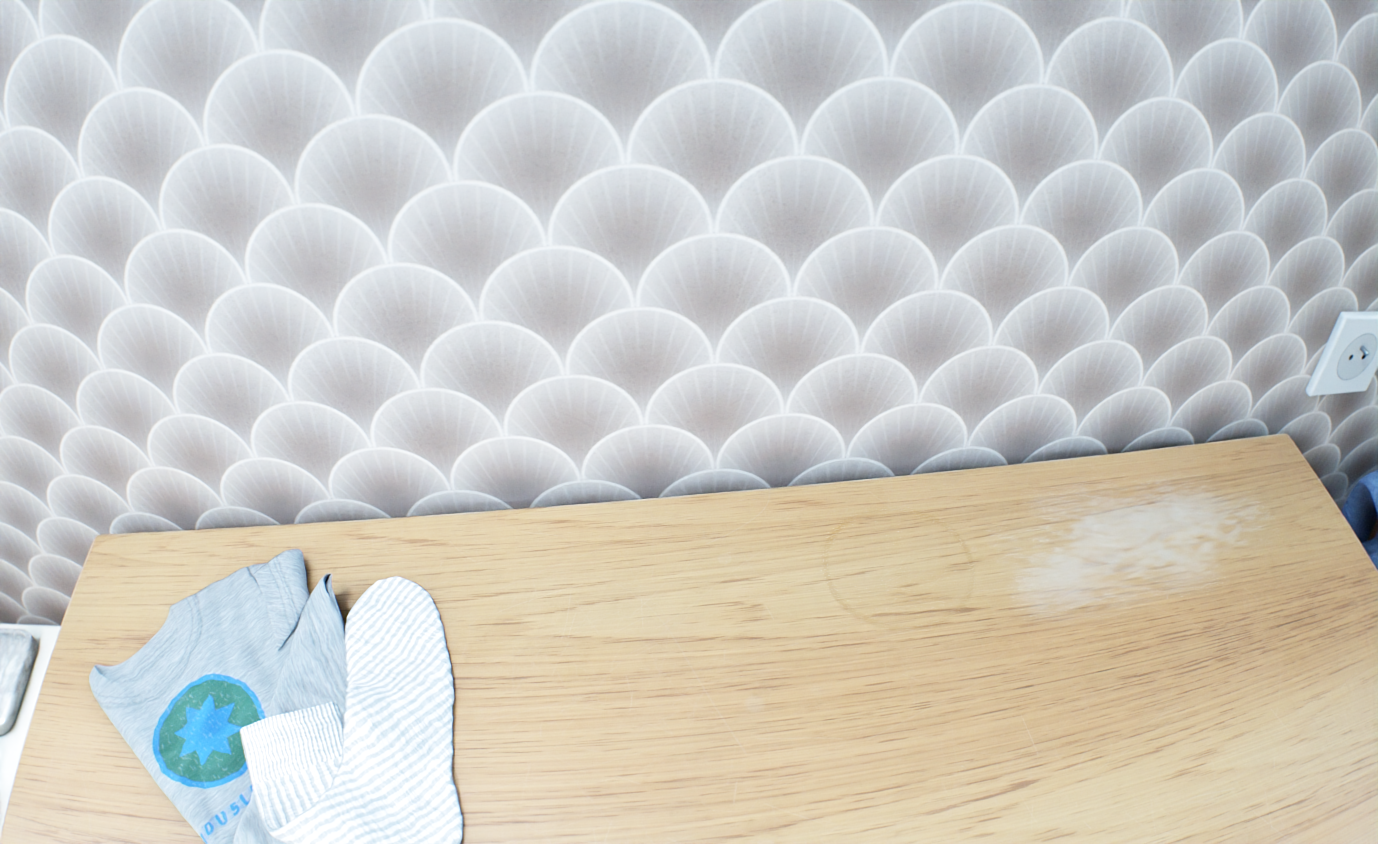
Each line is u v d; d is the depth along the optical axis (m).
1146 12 0.374
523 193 0.421
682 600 0.496
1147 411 0.582
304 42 0.346
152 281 0.418
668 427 0.541
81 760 0.389
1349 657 0.434
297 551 0.505
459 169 0.407
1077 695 0.438
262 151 0.380
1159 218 0.467
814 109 0.407
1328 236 0.484
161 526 0.552
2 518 0.526
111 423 0.481
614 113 0.398
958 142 0.425
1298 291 0.516
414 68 0.366
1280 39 0.382
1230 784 0.384
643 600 0.496
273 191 0.397
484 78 0.376
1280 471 0.562
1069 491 0.554
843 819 0.393
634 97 0.393
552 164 0.412
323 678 0.442
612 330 0.486
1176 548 0.513
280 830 0.346
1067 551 0.516
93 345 0.438
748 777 0.412
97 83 0.331
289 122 0.373
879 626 0.480
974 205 0.453
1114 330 0.525
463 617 0.486
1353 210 0.469
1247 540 0.514
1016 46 0.388
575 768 0.416
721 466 0.570
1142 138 0.428
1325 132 0.426
